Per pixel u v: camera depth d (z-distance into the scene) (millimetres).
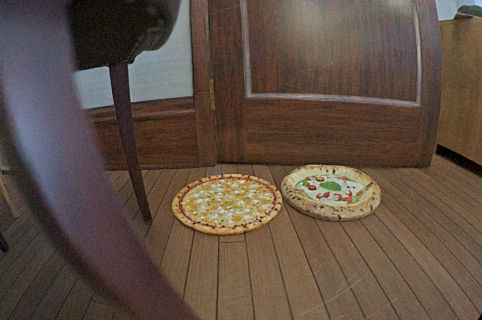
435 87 557
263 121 770
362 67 636
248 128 790
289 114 741
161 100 770
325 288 298
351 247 381
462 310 130
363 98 666
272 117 758
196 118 777
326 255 374
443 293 189
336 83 679
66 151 65
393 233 387
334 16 602
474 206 359
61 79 64
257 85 746
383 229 409
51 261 327
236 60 721
